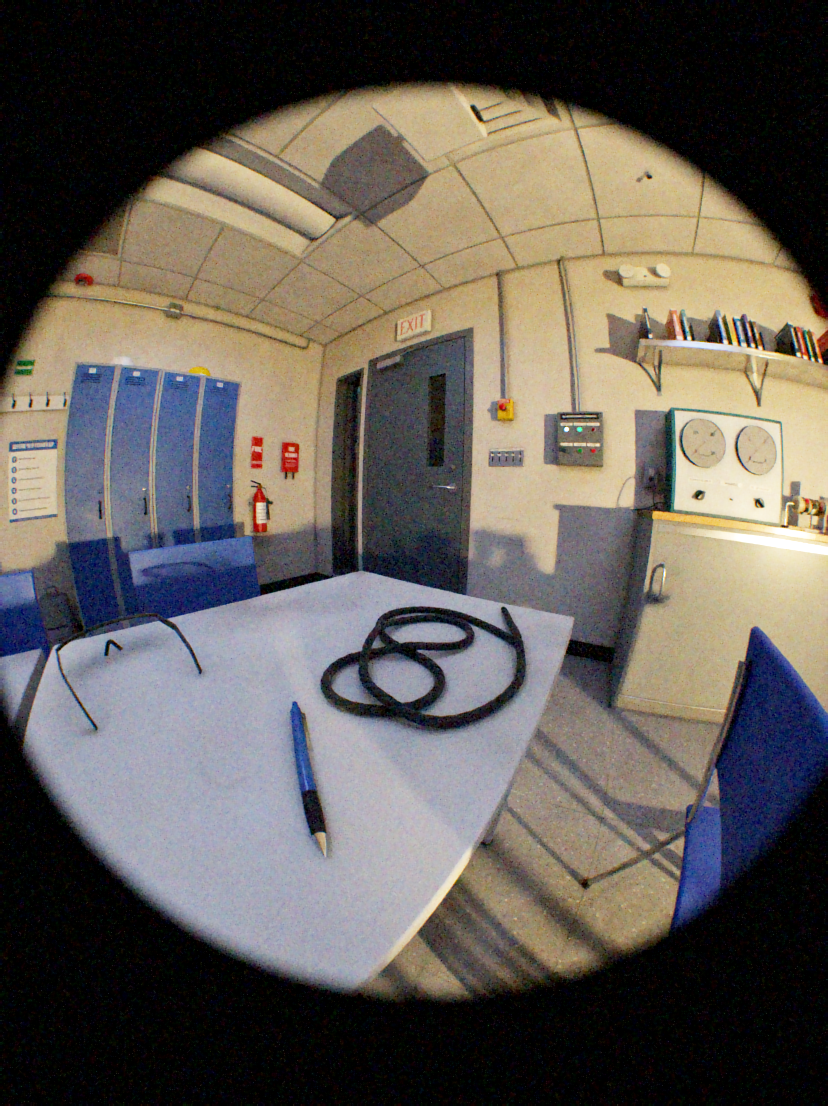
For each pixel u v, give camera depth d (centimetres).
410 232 111.4
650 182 41.1
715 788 46.2
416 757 17.2
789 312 46.8
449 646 32.2
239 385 159.3
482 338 164.3
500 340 157.9
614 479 135.3
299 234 105.1
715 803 40.8
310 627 37.1
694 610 84.6
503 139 43.1
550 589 163.1
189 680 21.0
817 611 48.8
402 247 125.3
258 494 218.5
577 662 148.7
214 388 144.4
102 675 16.2
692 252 71.5
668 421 103.6
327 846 9.5
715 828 16.7
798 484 71.0
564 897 31.4
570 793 65.7
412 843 10.4
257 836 8.9
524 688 25.5
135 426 106.1
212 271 109.3
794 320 46.5
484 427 174.0
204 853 6.6
